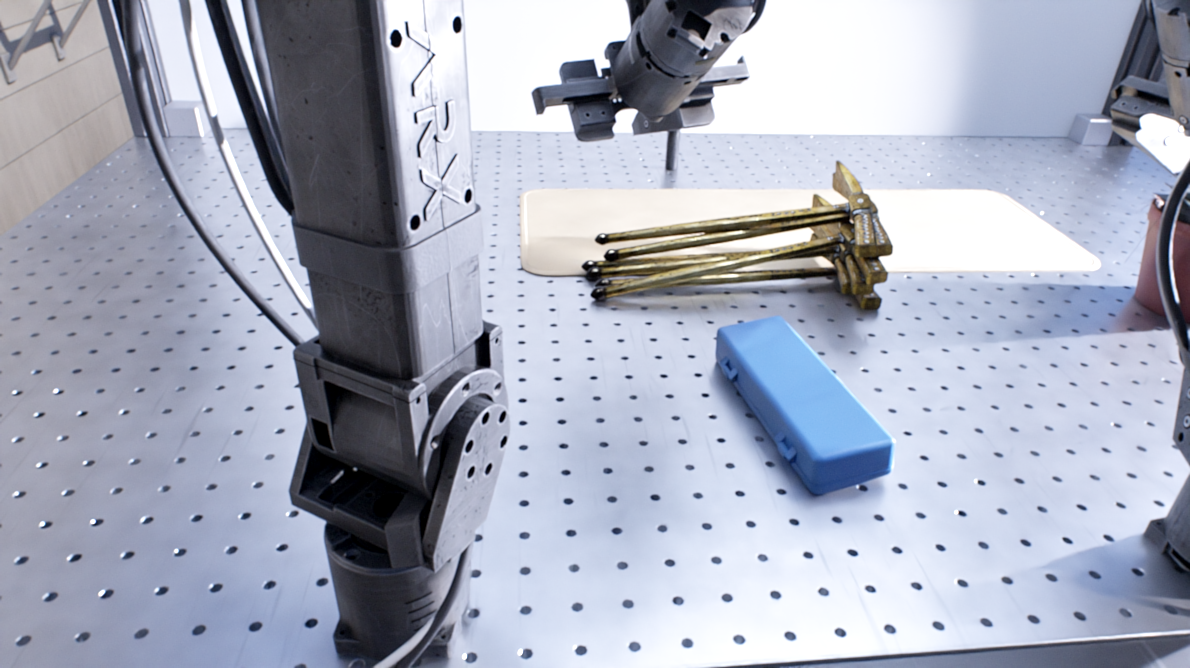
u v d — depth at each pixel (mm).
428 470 316
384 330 293
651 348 606
